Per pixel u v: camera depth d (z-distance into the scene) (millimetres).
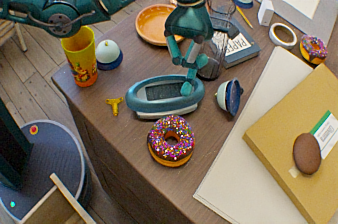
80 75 636
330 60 822
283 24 852
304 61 800
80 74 633
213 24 535
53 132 1310
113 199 1308
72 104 663
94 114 640
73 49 646
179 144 572
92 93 669
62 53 1903
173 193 562
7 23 1775
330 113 662
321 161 587
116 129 626
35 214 668
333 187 553
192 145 575
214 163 600
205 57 540
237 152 614
